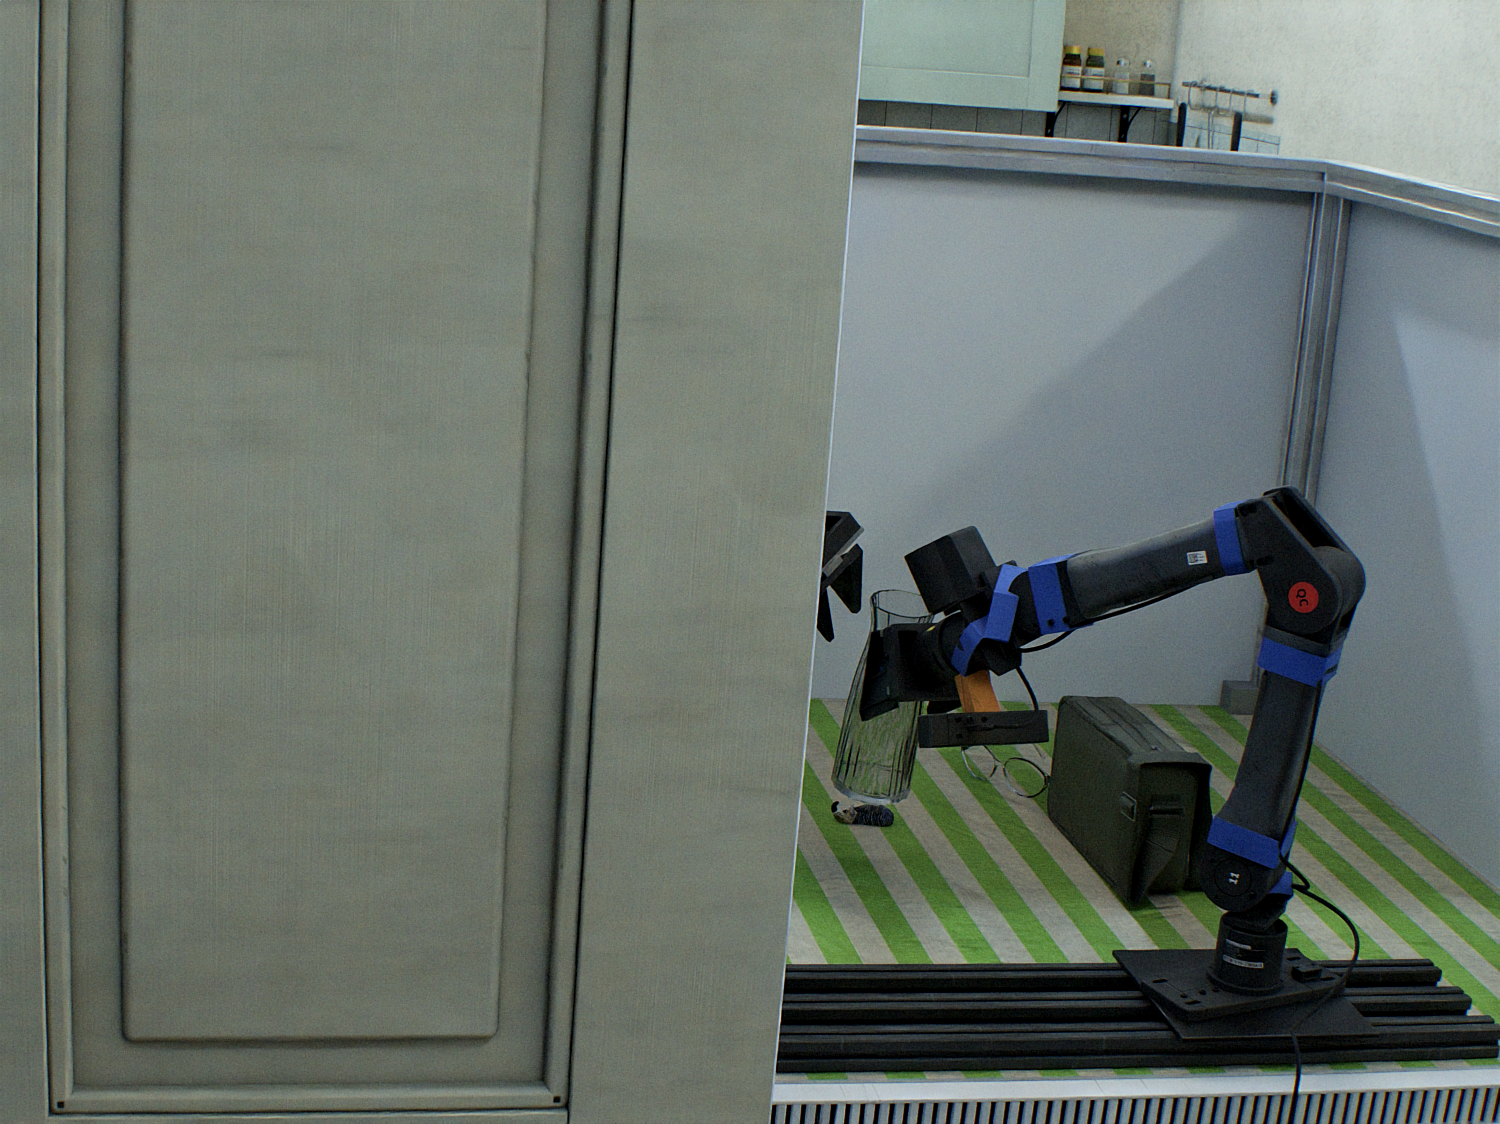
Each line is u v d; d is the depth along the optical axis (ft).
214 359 3.705
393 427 3.775
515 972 4.116
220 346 3.700
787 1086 6.285
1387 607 8.807
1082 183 9.127
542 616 3.927
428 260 3.702
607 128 3.666
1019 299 9.246
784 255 3.753
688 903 4.073
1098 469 9.487
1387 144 13.647
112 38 3.556
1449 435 8.305
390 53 3.597
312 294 3.694
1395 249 8.732
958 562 6.850
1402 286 8.677
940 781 8.737
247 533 3.796
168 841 3.936
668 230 3.717
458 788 3.975
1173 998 6.539
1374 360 8.926
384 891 4.014
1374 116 13.813
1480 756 8.044
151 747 3.883
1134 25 17.022
